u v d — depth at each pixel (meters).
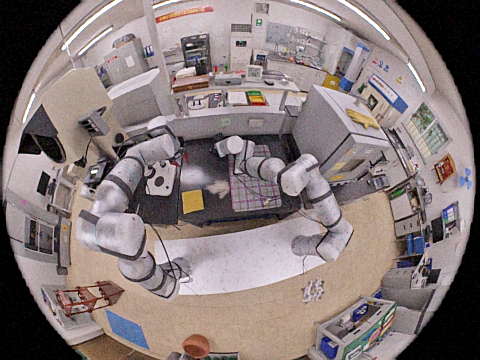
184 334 0.877
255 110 0.990
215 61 2.687
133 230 0.203
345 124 0.475
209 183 0.980
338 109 0.528
